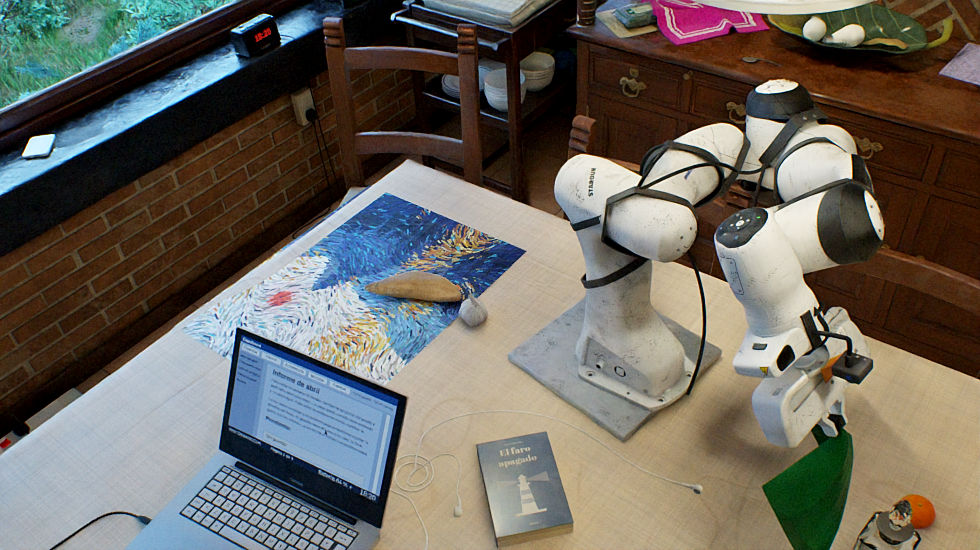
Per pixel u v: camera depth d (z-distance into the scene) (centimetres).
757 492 134.3
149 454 145.7
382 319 168.0
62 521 136.3
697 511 132.2
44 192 218.3
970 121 205.2
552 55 309.1
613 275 137.7
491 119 285.8
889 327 248.9
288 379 134.7
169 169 262.5
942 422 142.8
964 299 154.7
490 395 152.0
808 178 123.4
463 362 158.4
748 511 131.8
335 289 175.5
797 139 132.6
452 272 177.8
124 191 252.3
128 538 133.4
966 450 138.4
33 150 223.2
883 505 131.5
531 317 166.6
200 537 131.3
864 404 146.5
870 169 224.3
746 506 132.4
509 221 190.2
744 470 137.5
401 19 274.2
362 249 185.0
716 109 242.0
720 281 171.6
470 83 231.3
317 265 181.6
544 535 129.4
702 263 278.2
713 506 132.7
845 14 237.4
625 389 148.2
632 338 144.5
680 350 147.5
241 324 168.9
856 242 102.5
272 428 137.4
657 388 145.6
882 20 234.3
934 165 213.5
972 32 254.1
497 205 194.8
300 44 268.8
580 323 162.3
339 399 130.7
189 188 271.4
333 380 130.7
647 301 144.2
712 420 145.4
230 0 477.6
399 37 327.8
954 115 207.6
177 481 141.1
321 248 186.0
